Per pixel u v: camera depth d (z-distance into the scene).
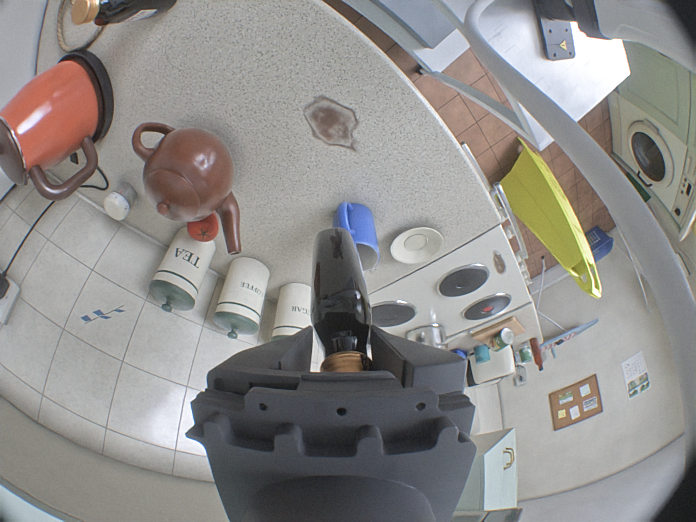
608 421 0.693
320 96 0.269
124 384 0.313
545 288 1.932
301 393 0.053
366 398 0.050
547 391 1.421
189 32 0.186
